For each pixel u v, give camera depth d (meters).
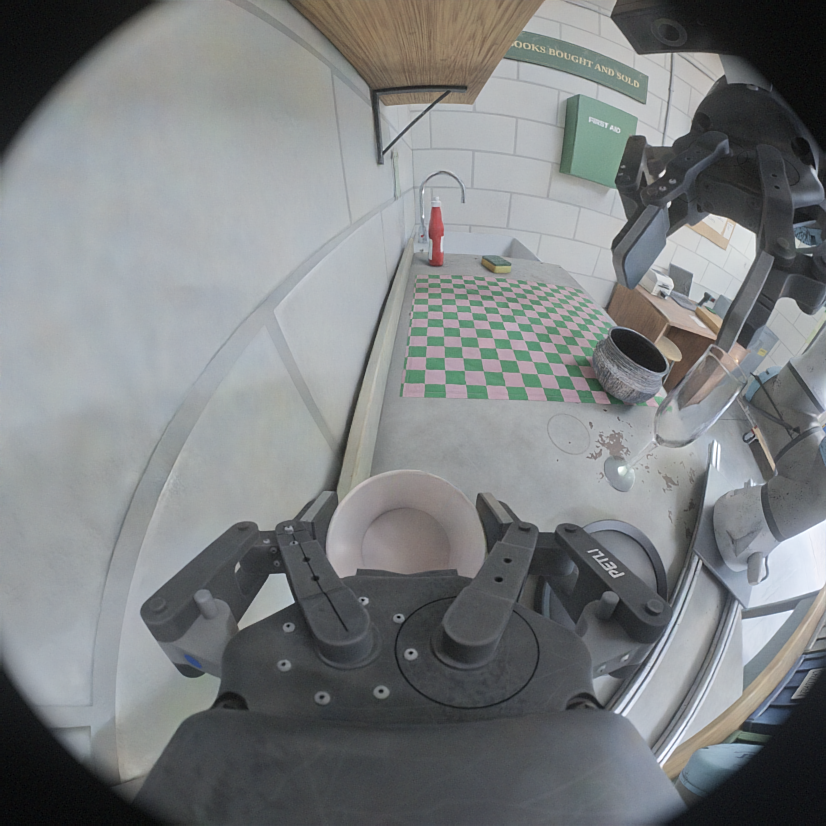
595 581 0.053
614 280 1.302
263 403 0.147
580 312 0.552
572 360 0.429
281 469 0.168
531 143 0.774
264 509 0.144
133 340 0.055
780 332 0.722
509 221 1.163
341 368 0.291
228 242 0.093
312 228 0.179
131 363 0.055
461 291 0.608
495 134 0.774
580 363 0.424
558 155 0.789
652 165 0.055
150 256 0.053
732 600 0.110
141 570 0.050
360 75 0.167
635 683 0.101
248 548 0.071
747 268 0.730
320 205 0.183
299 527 0.085
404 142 0.648
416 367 0.426
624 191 0.066
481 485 0.292
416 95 0.255
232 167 0.075
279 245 0.139
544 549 0.079
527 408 0.362
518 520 0.102
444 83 0.199
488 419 0.353
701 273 0.993
